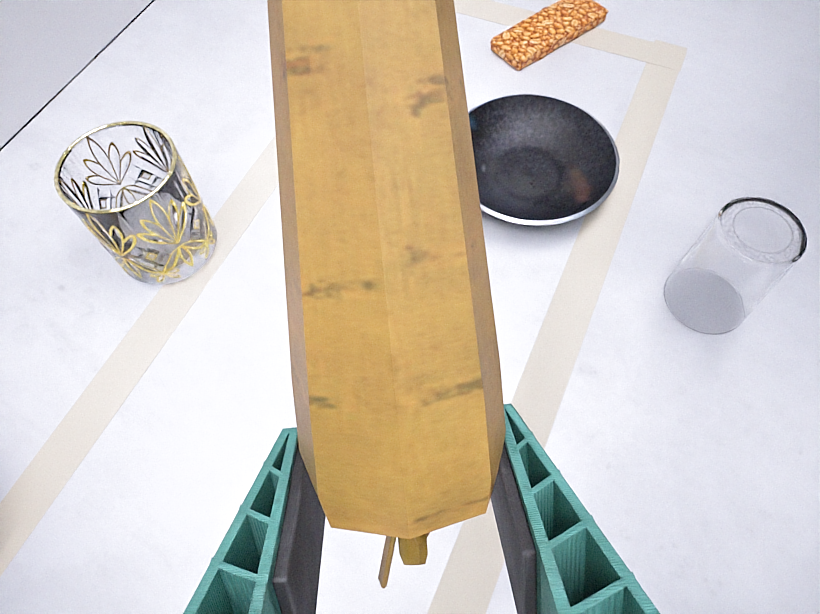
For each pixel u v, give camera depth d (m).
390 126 0.068
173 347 0.435
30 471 0.393
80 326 0.445
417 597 0.353
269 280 0.461
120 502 0.383
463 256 0.074
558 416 0.404
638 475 0.384
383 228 0.070
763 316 0.437
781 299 0.443
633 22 0.597
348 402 0.077
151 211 0.391
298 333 0.080
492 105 0.511
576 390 0.412
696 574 0.355
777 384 0.411
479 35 0.593
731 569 0.356
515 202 0.486
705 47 0.577
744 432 0.396
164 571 0.362
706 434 0.396
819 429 0.396
